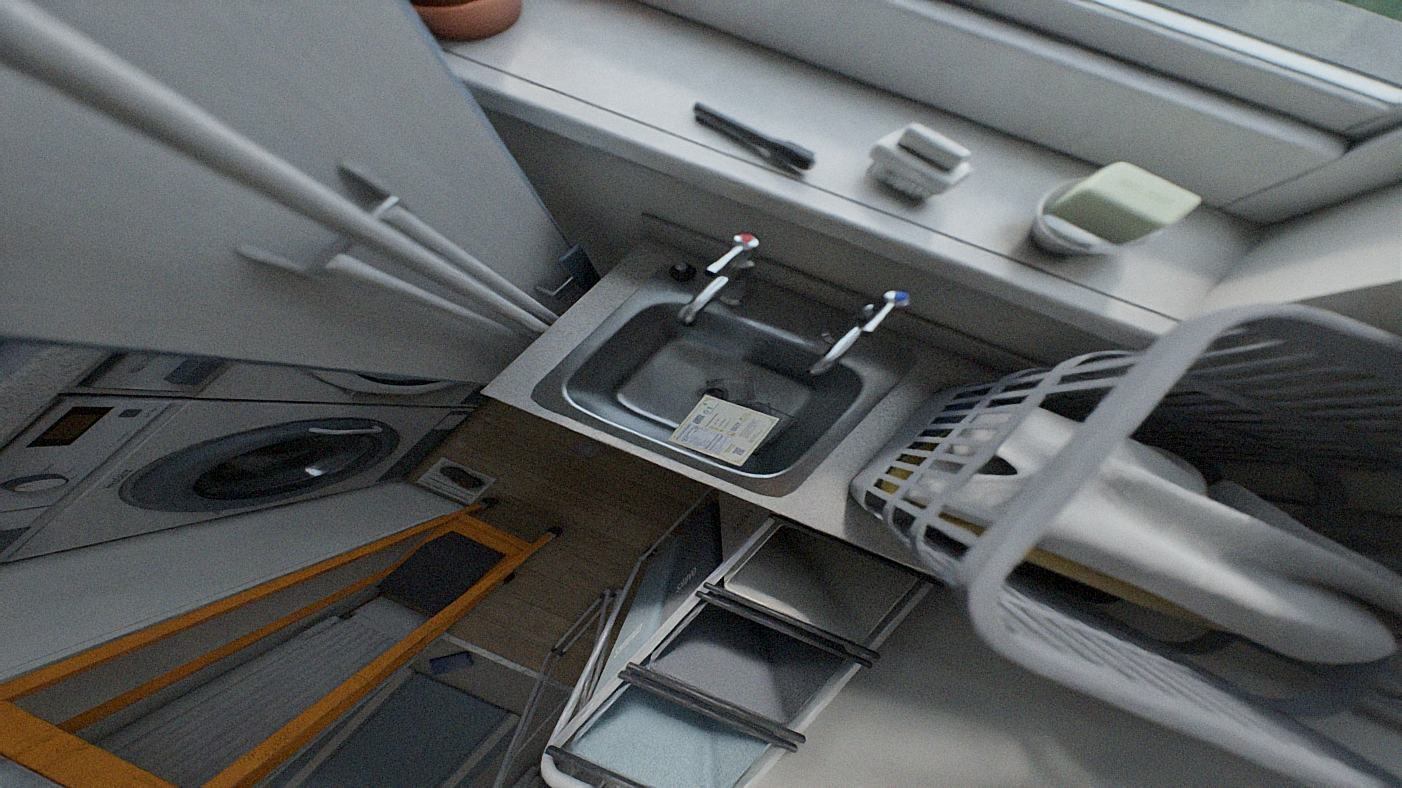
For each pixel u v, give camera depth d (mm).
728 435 417
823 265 345
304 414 744
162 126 99
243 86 140
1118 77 201
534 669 1193
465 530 1024
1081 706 322
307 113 159
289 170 129
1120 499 228
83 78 85
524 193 289
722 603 495
